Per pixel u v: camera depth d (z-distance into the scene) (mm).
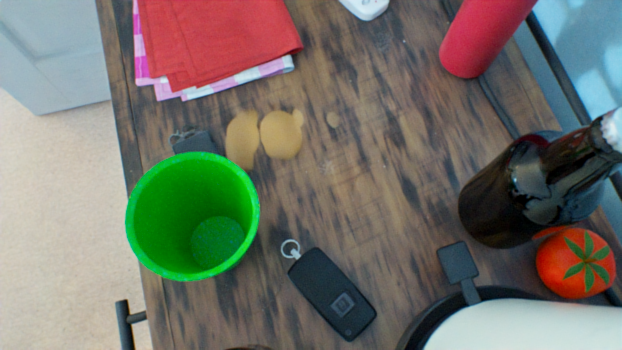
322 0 472
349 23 464
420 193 405
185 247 361
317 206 396
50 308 1161
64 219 1240
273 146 413
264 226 388
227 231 378
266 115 424
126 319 418
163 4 450
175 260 318
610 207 450
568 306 246
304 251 382
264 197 397
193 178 318
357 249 385
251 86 433
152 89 427
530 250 392
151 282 368
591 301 380
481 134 428
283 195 398
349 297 359
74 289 1180
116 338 1145
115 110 418
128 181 396
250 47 438
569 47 448
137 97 423
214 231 377
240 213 352
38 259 1201
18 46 1061
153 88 427
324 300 357
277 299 368
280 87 435
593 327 197
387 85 441
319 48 452
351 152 415
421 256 386
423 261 384
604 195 453
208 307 363
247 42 440
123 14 454
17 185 1266
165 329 356
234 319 361
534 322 237
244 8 452
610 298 376
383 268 381
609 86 413
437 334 323
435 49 458
